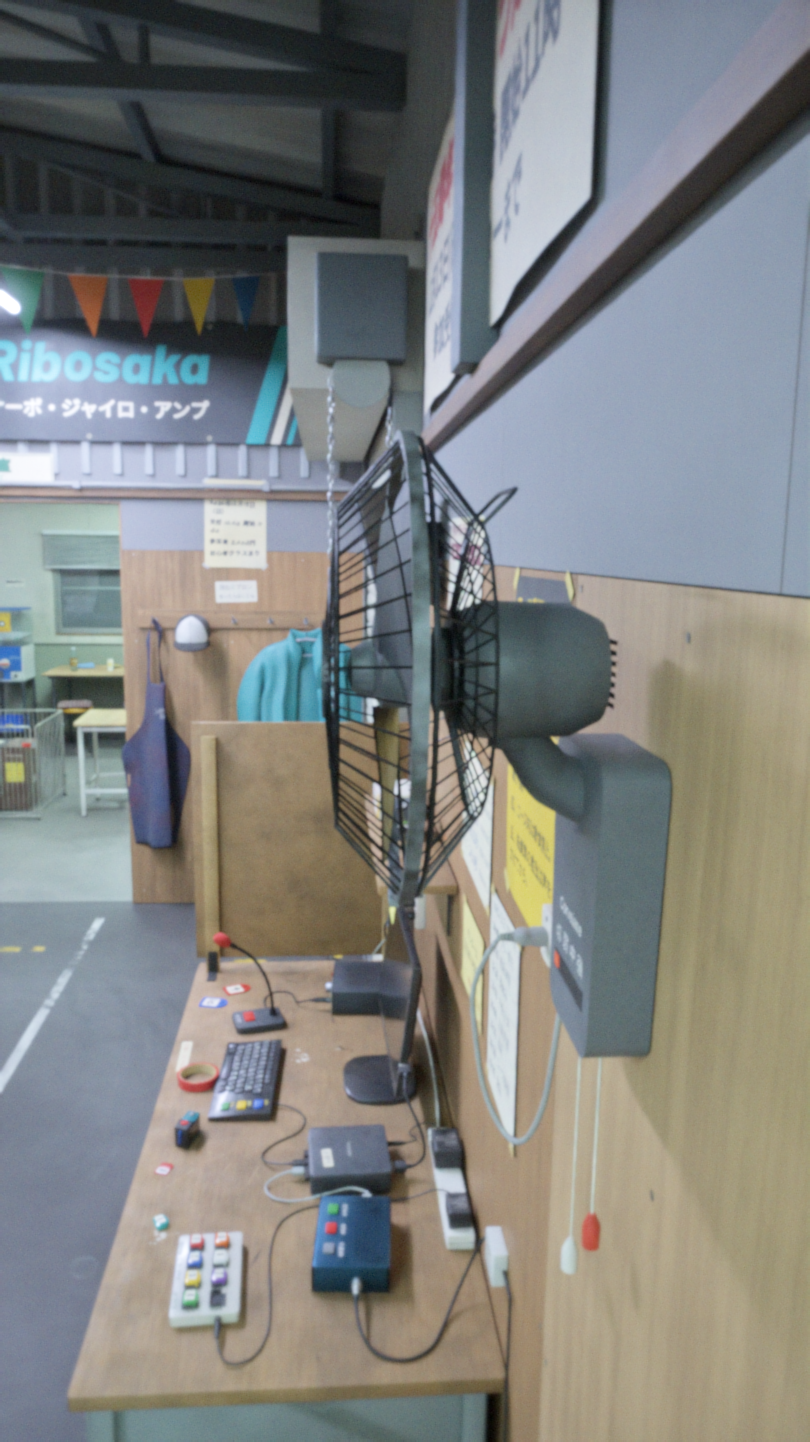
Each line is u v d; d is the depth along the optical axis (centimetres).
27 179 452.8
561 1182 105.6
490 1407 150.9
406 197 297.5
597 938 73.8
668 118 72.5
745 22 59.0
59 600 928.5
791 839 53.4
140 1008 399.4
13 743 693.7
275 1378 135.1
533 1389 119.5
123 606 489.1
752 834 58.3
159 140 445.0
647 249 75.6
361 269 244.1
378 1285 150.3
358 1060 217.7
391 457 78.5
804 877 51.9
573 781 76.4
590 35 89.2
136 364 465.8
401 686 73.4
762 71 49.9
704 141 57.7
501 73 132.5
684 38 69.2
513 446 133.3
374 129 393.8
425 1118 197.9
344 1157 177.2
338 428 344.1
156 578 488.1
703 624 65.9
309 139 415.0
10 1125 317.4
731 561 61.3
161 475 479.8
